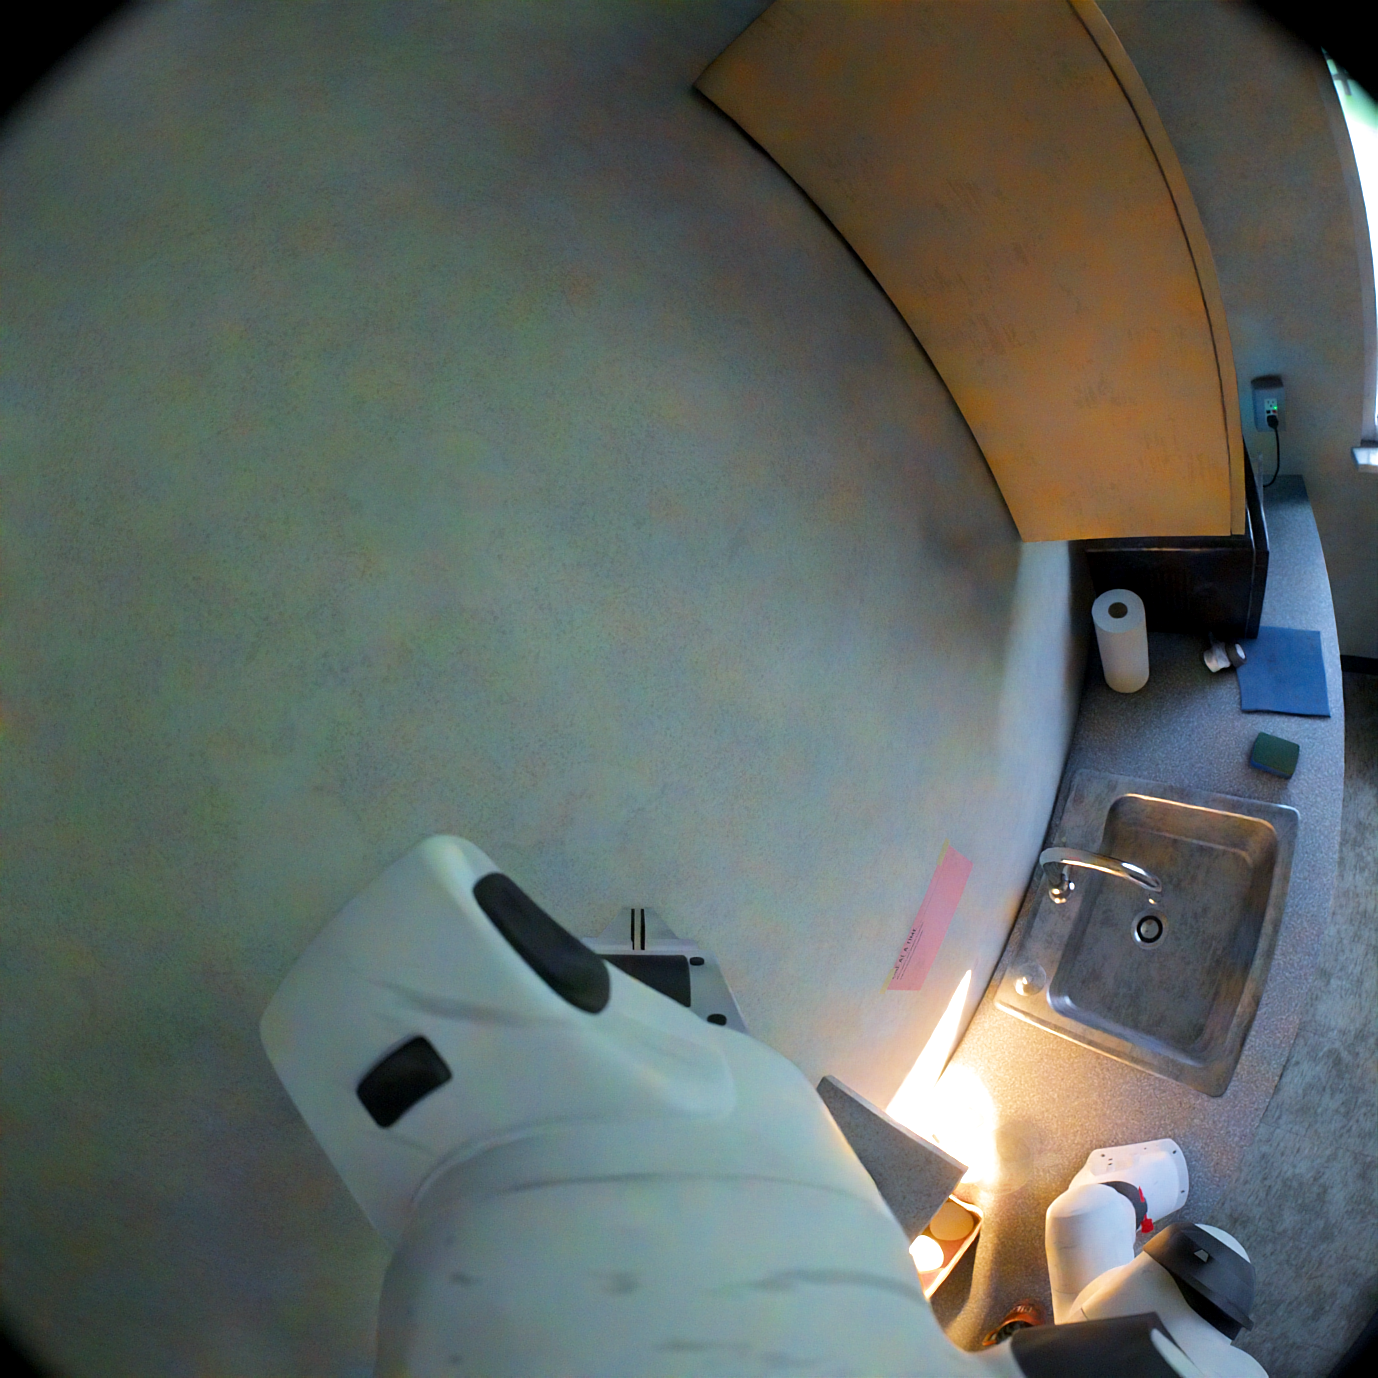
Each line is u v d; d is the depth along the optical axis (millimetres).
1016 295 300
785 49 155
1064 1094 582
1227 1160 296
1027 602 646
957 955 661
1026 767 717
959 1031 777
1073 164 153
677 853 317
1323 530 576
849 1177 52
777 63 171
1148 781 727
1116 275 219
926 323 386
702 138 237
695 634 303
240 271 115
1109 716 847
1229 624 631
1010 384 398
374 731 206
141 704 136
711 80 201
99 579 115
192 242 91
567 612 255
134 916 135
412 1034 61
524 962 67
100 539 111
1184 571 626
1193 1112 392
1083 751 867
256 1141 163
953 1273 493
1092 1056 584
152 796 142
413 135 133
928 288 345
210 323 117
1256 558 481
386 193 142
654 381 261
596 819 281
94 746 122
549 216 198
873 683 417
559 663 256
